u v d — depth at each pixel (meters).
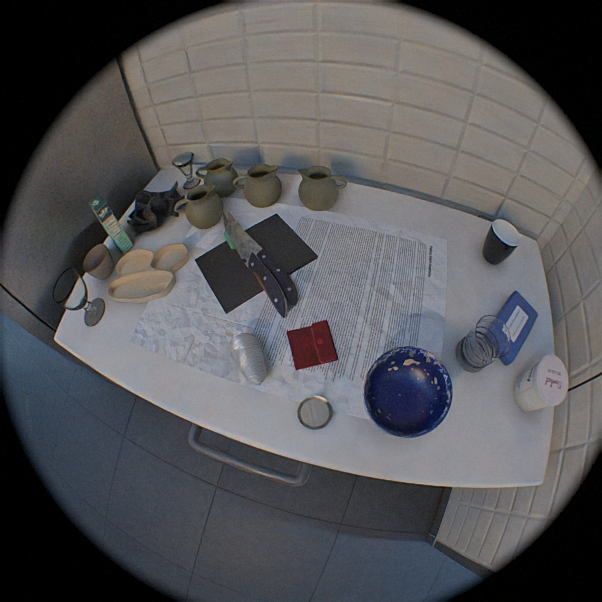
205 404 0.504
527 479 0.391
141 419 1.287
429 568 0.880
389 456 0.453
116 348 0.556
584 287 0.528
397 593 0.819
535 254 0.652
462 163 0.675
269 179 0.668
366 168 0.815
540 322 0.555
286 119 0.721
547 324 0.551
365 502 1.103
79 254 0.714
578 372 0.497
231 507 1.096
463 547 0.666
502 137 0.539
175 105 0.705
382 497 1.109
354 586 0.870
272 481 1.165
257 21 0.420
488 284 0.607
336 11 0.370
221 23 0.421
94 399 1.322
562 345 0.607
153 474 1.150
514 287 0.602
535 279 0.612
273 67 0.561
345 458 0.456
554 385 0.387
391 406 0.484
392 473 0.438
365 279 0.617
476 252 0.650
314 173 0.679
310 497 1.126
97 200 0.550
